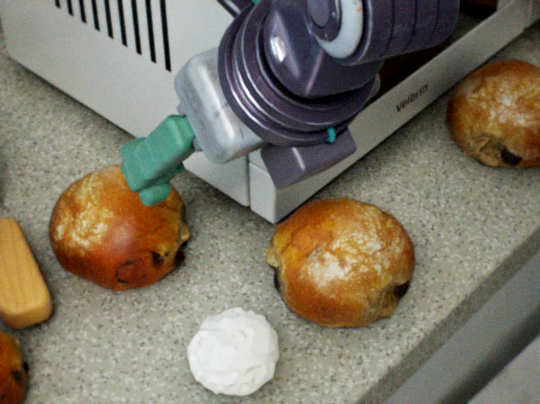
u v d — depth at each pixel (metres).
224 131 0.492
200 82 0.494
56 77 0.949
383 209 0.862
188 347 0.738
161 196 0.603
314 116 0.478
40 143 0.926
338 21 0.401
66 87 0.945
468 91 0.889
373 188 0.880
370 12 0.393
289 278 0.764
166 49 0.808
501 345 0.977
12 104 0.965
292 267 0.763
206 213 0.861
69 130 0.938
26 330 0.777
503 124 0.871
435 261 0.821
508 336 0.981
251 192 0.828
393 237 0.768
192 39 0.780
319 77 0.454
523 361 0.706
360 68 0.462
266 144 0.517
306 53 0.445
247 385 0.719
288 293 0.769
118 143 0.924
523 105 0.868
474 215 0.856
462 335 0.886
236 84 0.487
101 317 0.785
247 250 0.832
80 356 0.759
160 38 0.807
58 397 0.734
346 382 0.740
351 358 0.755
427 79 0.908
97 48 0.876
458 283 0.804
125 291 0.803
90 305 0.793
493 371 0.995
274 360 0.724
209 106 0.494
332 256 0.749
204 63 0.494
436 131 0.930
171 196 0.814
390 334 0.770
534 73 0.887
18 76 0.995
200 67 0.494
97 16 0.851
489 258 0.822
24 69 1.003
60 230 0.795
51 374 0.748
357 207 0.776
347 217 0.764
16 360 0.713
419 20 0.404
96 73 0.898
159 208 0.794
